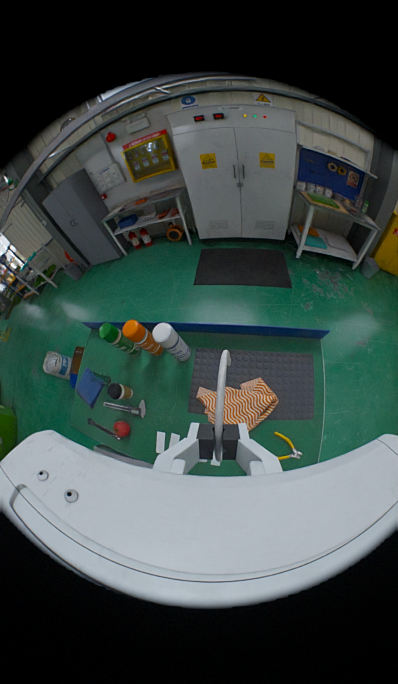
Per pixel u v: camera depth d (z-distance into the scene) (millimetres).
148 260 2179
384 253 1179
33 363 1968
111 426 570
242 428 84
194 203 1486
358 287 1470
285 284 1627
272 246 1902
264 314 1545
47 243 1965
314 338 572
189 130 591
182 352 558
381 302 1328
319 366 531
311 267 1681
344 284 1520
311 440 437
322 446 990
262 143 659
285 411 497
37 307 2708
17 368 2102
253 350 602
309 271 1662
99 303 2039
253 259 1839
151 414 571
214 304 1677
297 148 695
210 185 1244
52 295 2629
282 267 1725
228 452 77
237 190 1266
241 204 1433
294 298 1557
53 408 1535
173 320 1687
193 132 616
